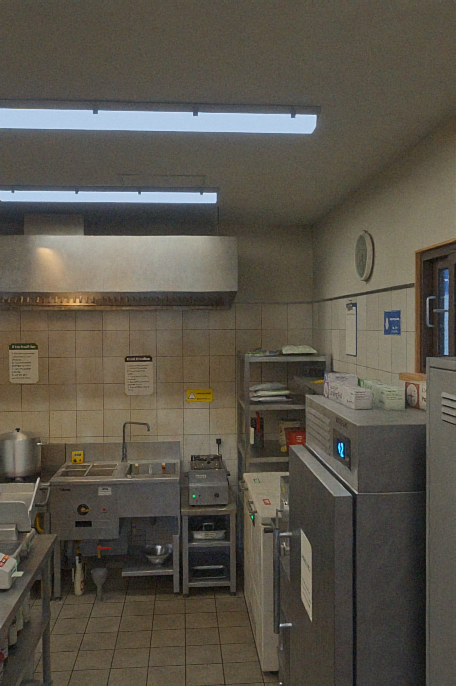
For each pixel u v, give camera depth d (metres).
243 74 1.893
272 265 4.743
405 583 1.462
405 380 2.656
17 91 2.019
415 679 1.470
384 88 2.013
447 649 1.295
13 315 4.594
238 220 4.544
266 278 4.741
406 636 1.465
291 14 1.529
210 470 4.271
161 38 1.652
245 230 4.720
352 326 3.635
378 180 3.172
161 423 4.700
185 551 4.157
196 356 4.708
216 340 4.717
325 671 1.547
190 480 4.262
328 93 2.054
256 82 1.957
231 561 4.183
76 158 2.832
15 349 4.600
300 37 1.652
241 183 3.354
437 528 1.341
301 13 1.524
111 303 4.598
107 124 2.138
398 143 2.629
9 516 2.607
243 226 4.718
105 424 4.667
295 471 1.939
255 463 4.765
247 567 3.890
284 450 4.255
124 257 3.907
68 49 1.714
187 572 4.161
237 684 3.162
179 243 3.932
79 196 3.389
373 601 1.457
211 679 3.208
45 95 2.055
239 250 4.720
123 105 2.114
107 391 4.662
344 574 1.453
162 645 3.552
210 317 4.709
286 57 1.775
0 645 2.414
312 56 1.769
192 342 4.703
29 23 1.566
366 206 3.382
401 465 1.454
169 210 4.130
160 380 4.691
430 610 1.383
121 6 1.485
